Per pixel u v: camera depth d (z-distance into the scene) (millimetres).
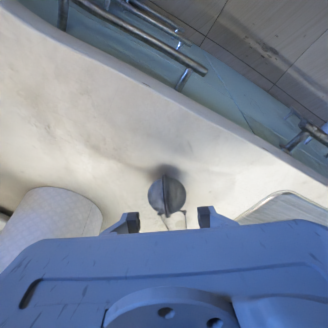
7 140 215
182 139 205
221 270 96
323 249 98
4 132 207
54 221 231
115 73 164
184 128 196
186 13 827
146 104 181
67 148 220
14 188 272
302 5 813
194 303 68
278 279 88
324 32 870
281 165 224
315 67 949
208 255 106
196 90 317
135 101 179
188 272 97
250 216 286
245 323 69
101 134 205
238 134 204
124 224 165
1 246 202
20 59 157
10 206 304
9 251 196
